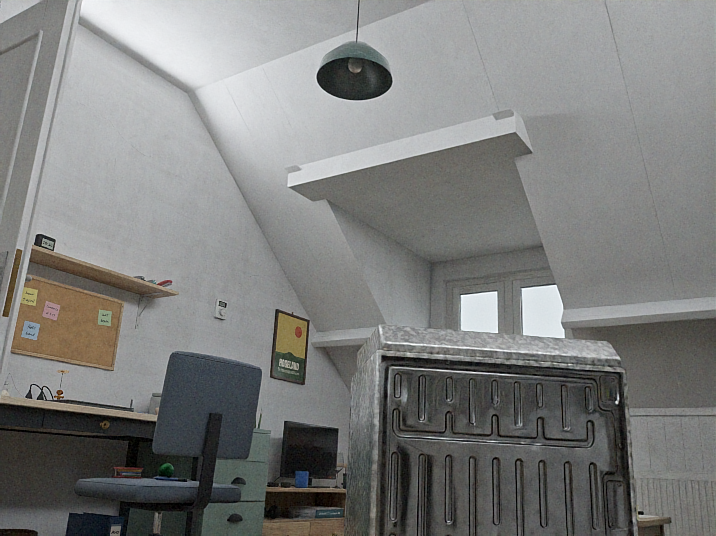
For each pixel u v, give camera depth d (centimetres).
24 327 300.6
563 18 298.7
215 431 232.8
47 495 301.0
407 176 374.8
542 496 184.8
